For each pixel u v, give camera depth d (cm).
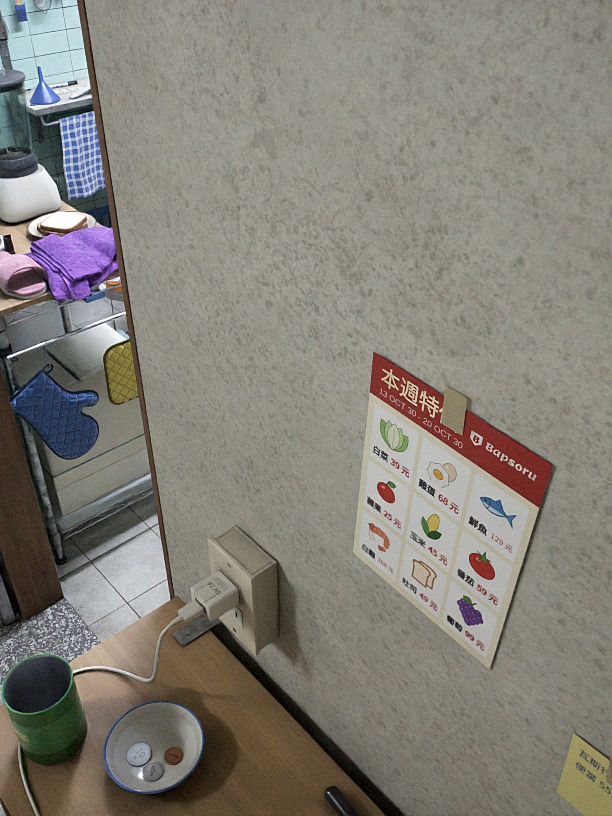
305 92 50.8
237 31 53.4
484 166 42.6
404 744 76.3
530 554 52.0
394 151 47.0
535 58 37.9
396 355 54.3
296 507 73.8
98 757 85.7
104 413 225.5
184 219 68.5
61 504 230.3
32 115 330.8
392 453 58.8
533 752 60.6
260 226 60.4
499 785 66.2
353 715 82.4
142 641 97.6
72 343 227.9
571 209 39.6
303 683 89.0
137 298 81.9
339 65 47.6
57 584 220.8
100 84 70.2
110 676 93.7
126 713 87.1
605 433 43.5
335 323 58.1
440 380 51.9
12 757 85.8
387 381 55.8
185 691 92.1
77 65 333.7
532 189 40.9
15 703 84.9
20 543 205.4
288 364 65.1
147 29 61.3
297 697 92.0
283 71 51.6
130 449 238.4
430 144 44.8
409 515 60.3
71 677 82.6
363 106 47.5
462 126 42.6
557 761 58.8
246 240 62.6
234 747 86.6
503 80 39.6
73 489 230.7
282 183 56.3
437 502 57.0
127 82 66.6
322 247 55.7
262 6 50.6
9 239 205.0
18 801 82.0
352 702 81.3
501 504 51.9
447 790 73.4
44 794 82.5
